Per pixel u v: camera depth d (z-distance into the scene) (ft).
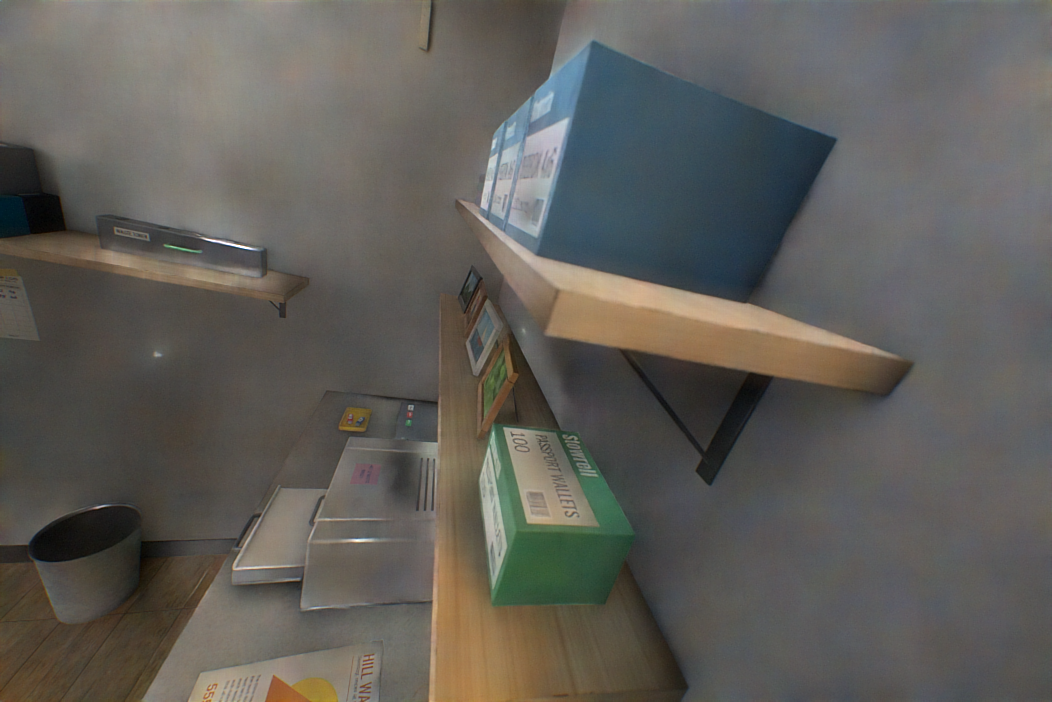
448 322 3.689
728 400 1.198
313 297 4.565
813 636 0.911
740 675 1.064
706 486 1.233
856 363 0.773
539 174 1.004
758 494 1.067
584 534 1.193
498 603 1.247
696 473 1.278
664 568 1.365
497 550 1.278
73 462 4.884
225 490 5.431
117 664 4.591
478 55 3.916
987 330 0.724
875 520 0.829
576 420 2.183
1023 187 0.716
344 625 2.661
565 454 1.547
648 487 1.496
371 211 4.295
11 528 5.087
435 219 4.448
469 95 4.030
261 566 2.666
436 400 5.477
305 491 3.273
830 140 0.970
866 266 0.912
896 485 0.805
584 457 1.564
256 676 2.342
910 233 0.850
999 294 0.719
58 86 3.522
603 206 0.916
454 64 3.908
